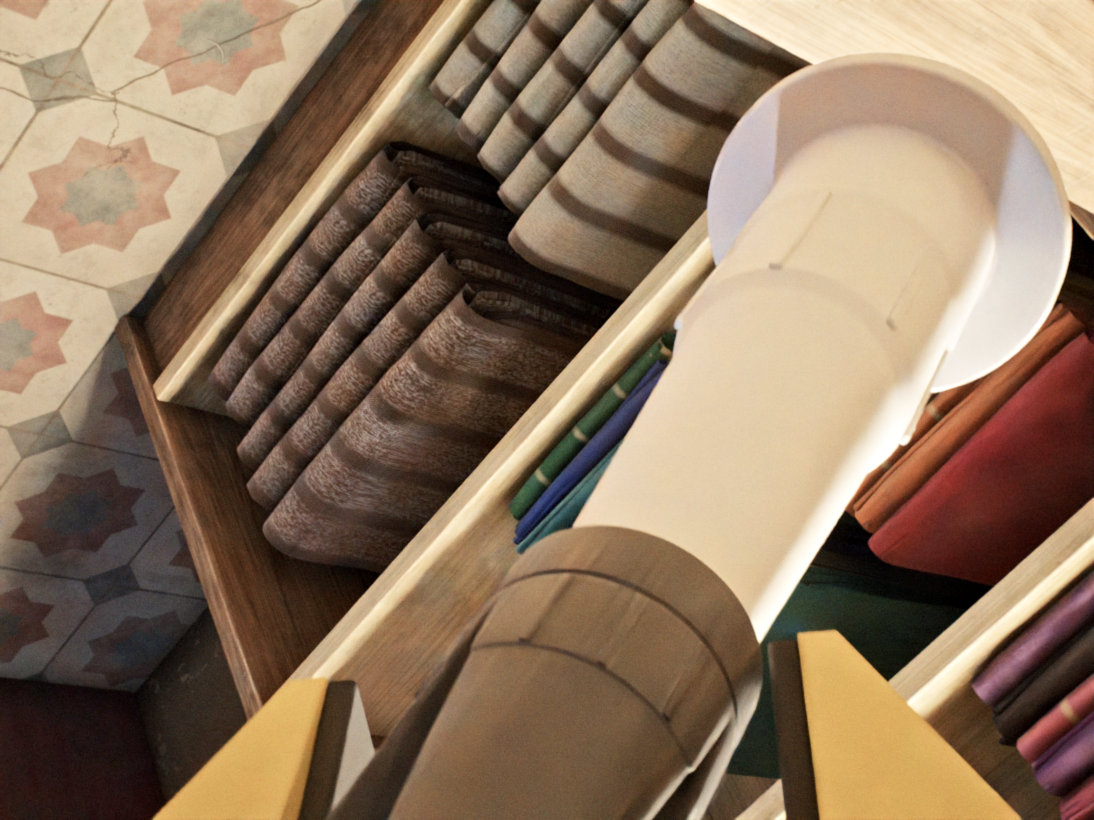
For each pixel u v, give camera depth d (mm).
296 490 1575
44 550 2019
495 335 1495
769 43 1371
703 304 152
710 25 1346
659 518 121
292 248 1665
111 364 1854
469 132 1534
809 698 113
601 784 99
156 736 2221
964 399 1126
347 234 1620
